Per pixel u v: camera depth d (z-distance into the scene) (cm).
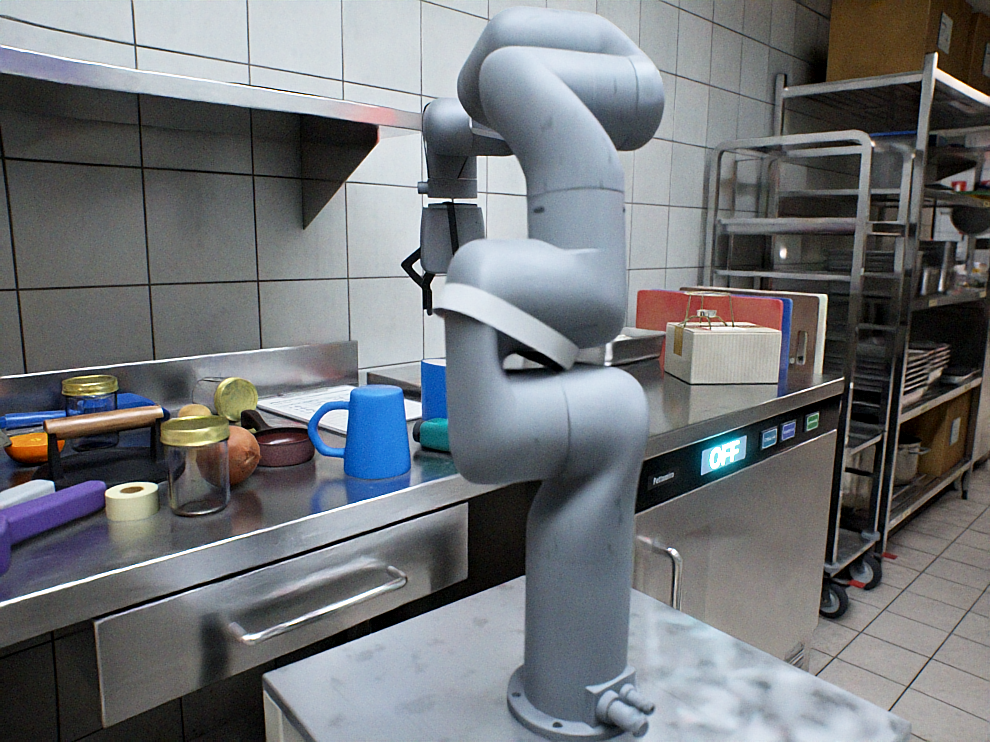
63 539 73.7
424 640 76.9
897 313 238.1
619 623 62.7
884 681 199.0
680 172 235.9
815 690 69.1
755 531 138.6
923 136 235.6
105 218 120.5
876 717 65.2
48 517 73.5
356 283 156.1
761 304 189.8
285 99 107.7
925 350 274.8
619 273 59.8
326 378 150.3
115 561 69.1
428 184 107.2
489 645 76.2
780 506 145.1
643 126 66.6
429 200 166.8
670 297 209.3
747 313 192.8
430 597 149.1
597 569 60.4
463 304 55.2
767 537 142.8
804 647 167.7
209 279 134.1
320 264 149.6
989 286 325.5
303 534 80.8
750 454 132.9
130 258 124.1
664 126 226.5
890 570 267.3
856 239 210.6
